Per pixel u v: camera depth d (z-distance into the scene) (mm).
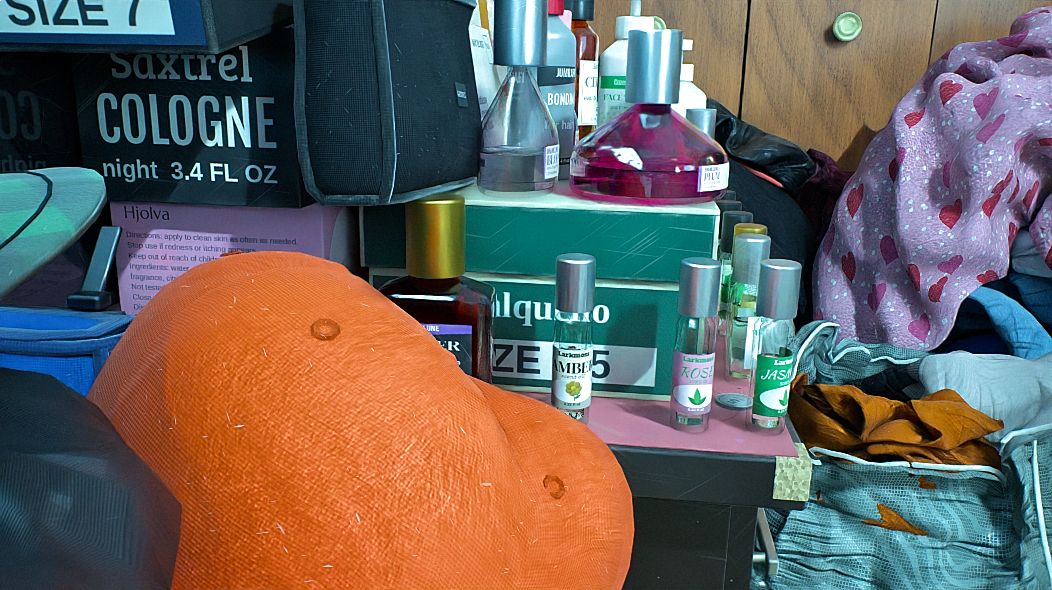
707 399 419
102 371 234
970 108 1061
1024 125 992
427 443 194
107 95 416
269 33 397
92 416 188
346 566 184
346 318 206
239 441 189
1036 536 851
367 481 187
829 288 1224
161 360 206
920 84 1295
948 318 1061
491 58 732
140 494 162
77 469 157
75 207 175
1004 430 930
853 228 1187
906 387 972
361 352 199
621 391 465
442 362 210
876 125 1467
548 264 450
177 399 197
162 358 206
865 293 1192
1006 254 1045
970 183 1025
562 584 209
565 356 416
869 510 827
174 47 332
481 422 202
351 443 188
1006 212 1048
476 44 675
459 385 207
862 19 1427
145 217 443
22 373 198
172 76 409
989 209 1039
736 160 1314
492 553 194
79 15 331
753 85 1476
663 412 449
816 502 865
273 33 397
